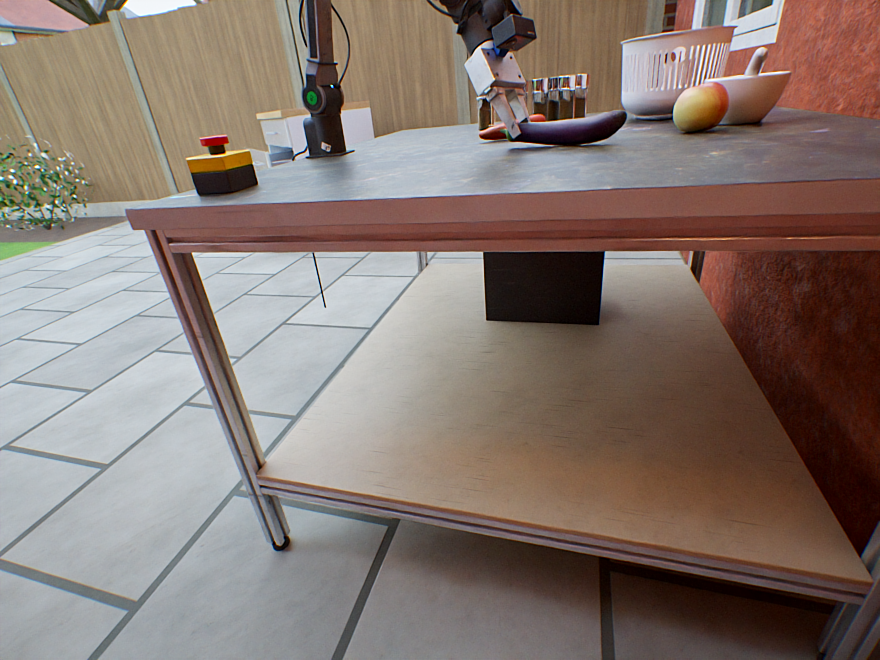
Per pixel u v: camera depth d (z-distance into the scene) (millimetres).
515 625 799
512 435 902
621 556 695
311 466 879
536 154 726
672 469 786
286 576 926
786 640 739
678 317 1265
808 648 726
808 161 474
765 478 750
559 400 987
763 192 415
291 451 923
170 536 1045
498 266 1271
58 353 1992
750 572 638
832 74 1003
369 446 914
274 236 612
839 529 658
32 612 910
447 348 1237
